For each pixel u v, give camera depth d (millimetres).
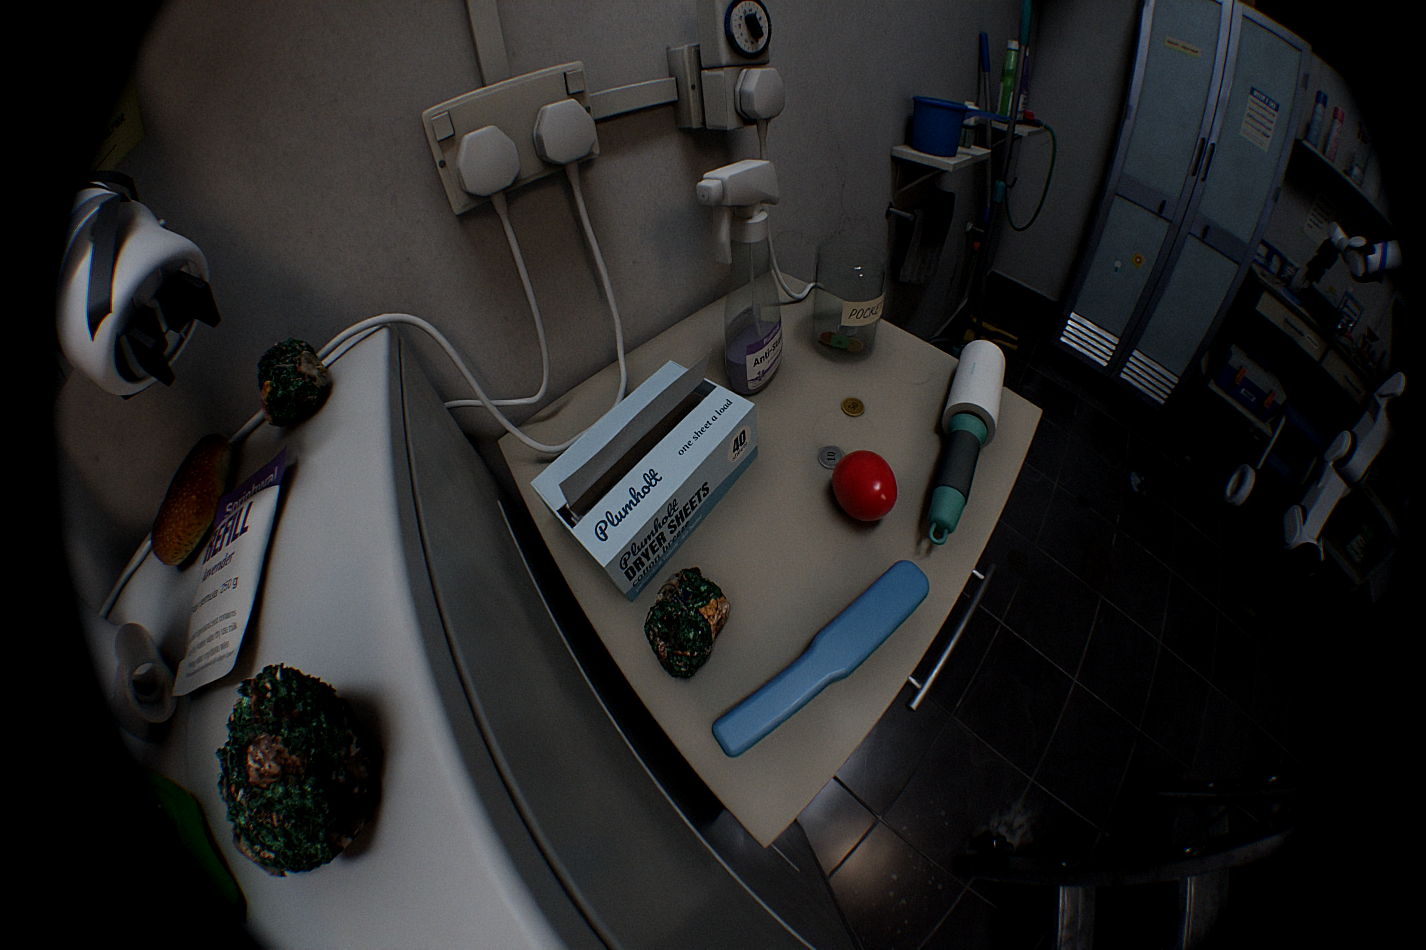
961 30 679
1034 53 1169
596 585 285
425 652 84
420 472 167
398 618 86
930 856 524
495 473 431
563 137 262
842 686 223
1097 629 784
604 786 125
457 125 218
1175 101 636
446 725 70
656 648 220
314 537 103
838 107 546
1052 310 1813
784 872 208
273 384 141
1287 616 386
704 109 363
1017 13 869
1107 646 741
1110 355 1335
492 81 232
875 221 793
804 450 361
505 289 348
